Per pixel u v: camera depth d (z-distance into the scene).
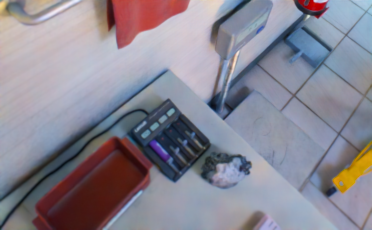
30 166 0.799
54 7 0.501
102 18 0.677
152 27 0.720
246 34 1.181
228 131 0.977
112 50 0.772
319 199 1.623
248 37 1.226
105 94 0.867
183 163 0.885
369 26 2.406
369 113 1.968
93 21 0.662
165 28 0.903
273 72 2.014
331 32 2.301
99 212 0.794
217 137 0.960
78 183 0.820
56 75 0.673
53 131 0.785
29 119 0.691
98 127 0.915
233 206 0.860
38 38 0.578
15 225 0.753
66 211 0.782
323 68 2.102
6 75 0.573
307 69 2.075
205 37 1.159
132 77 0.925
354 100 2.004
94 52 0.724
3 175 0.737
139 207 0.819
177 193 0.854
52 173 0.824
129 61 0.861
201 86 1.459
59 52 0.640
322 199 1.626
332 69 2.111
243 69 1.867
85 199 0.804
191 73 1.266
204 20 1.067
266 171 0.929
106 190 0.824
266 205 0.877
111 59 0.791
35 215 0.771
